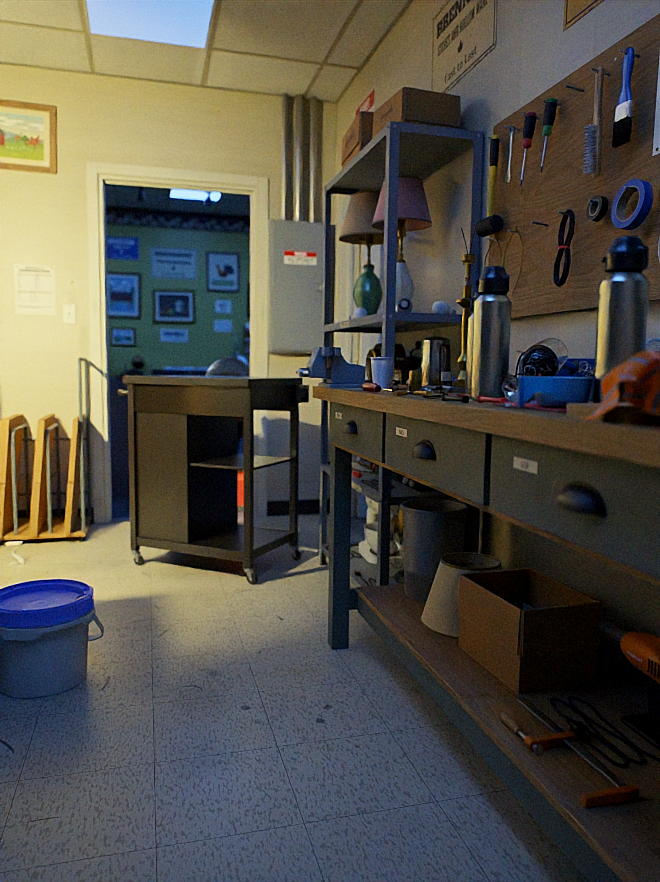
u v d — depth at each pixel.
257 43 3.491
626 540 0.854
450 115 2.496
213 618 2.619
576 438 0.892
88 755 1.690
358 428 1.932
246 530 3.008
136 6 3.119
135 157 3.986
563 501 0.938
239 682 2.093
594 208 1.751
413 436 1.534
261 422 4.333
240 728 1.827
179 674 2.141
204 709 1.925
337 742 1.766
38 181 3.866
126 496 4.952
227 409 2.997
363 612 2.281
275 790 1.562
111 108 3.925
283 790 1.562
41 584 2.186
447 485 1.363
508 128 2.207
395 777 1.618
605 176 1.747
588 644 1.621
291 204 4.250
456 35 2.623
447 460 1.362
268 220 4.224
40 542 3.689
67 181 3.905
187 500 3.147
